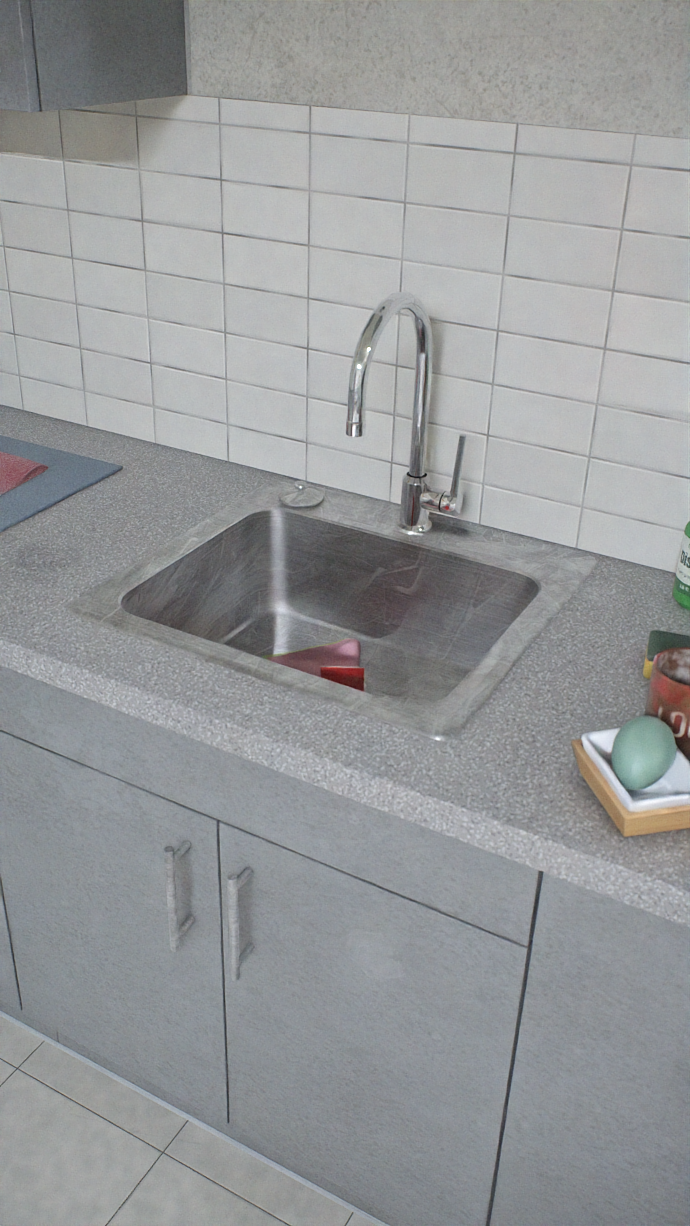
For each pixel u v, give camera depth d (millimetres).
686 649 1193
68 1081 1877
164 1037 1629
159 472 1814
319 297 1645
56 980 1714
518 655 1347
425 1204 1482
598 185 1384
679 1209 1247
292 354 1710
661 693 1152
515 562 1562
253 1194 1712
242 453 1839
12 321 1969
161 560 1541
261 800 1305
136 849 1468
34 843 1583
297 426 1762
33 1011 1791
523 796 1121
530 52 1367
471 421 1607
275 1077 1531
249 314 1718
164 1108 1837
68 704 1410
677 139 1318
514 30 1365
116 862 1503
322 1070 1470
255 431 1807
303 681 1288
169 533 1620
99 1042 1728
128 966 1597
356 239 1576
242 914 1414
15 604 1430
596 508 1568
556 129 1381
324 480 1780
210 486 1770
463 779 1142
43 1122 1810
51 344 1947
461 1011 1287
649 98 1323
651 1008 1143
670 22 1279
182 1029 1596
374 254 1572
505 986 1234
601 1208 1311
